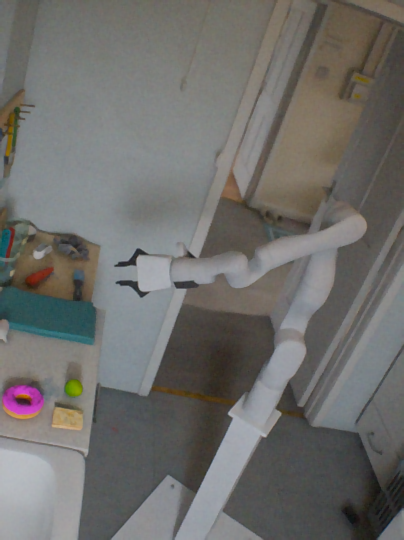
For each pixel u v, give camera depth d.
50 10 1.925
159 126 2.166
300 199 5.666
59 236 2.371
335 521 2.516
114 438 2.541
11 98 1.872
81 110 2.112
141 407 2.768
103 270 2.471
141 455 2.505
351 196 3.150
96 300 2.547
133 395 2.823
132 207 2.330
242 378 3.225
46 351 1.632
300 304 1.598
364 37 4.904
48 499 1.290
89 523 2.129
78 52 2.004
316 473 2.747
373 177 2.918
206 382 3.093
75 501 1.236
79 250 2.258
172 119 2.156
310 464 2.789
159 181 2.281
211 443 2.706
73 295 2.004
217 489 1.928
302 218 5.759
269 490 2.559
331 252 1.549
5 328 1.596
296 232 5.467
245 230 5.106
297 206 5.703
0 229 2.203
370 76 5.084
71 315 1.785
